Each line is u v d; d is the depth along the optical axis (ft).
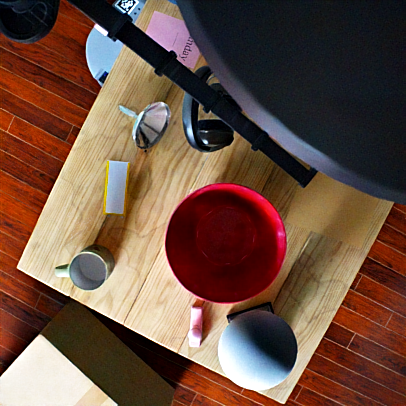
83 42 8.343
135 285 6.103
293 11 1.226
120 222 6.054
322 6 1.196
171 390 8.592
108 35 4.454
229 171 5.991
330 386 8.677
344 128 1.301
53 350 6.961
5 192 8.539
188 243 5.964
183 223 5.853
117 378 7.568
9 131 8.466
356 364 8.641
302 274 6.060
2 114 8.448
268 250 5.858
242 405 8.726
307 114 1.312
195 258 5.980
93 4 4.458
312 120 1.314
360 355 8.632
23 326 8.696
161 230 6.052
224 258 6.044
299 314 6.094
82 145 5.999
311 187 5.976
